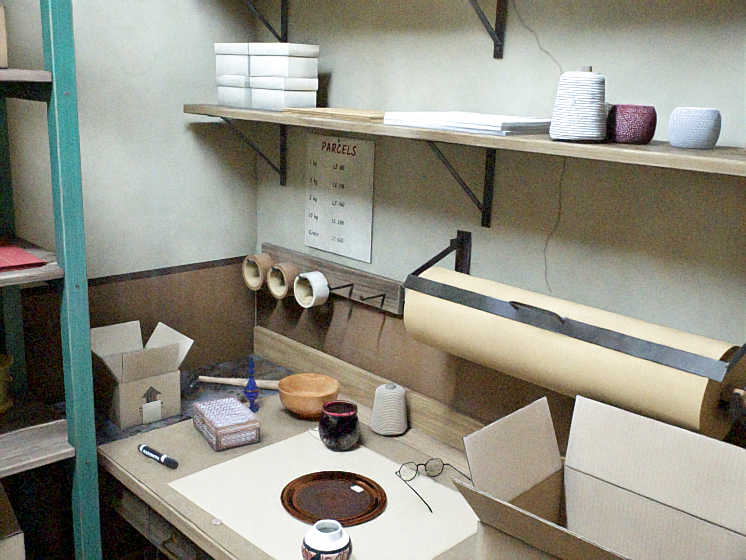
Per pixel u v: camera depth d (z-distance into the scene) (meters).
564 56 1.578
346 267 2.122
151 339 2.153
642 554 1.336
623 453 1.339
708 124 1.266
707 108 1.306
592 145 1.278
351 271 2.103
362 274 2.073
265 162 2.351
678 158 1.167
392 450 1.895
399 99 1.920
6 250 1.684
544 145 1.330
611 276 1.573
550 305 1.493
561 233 1.642
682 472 1.274
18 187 1.932
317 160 2.165
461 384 1.907
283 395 2.013
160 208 2.202
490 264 1.790
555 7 1.577
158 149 2.162
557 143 1.313
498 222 1.757
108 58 2.017
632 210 1.520
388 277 2.038
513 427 1.328
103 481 1.935
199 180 2.267
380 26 1.931
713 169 1.132
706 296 1.439
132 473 1.745
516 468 1.318
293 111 1.831
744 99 1.342
